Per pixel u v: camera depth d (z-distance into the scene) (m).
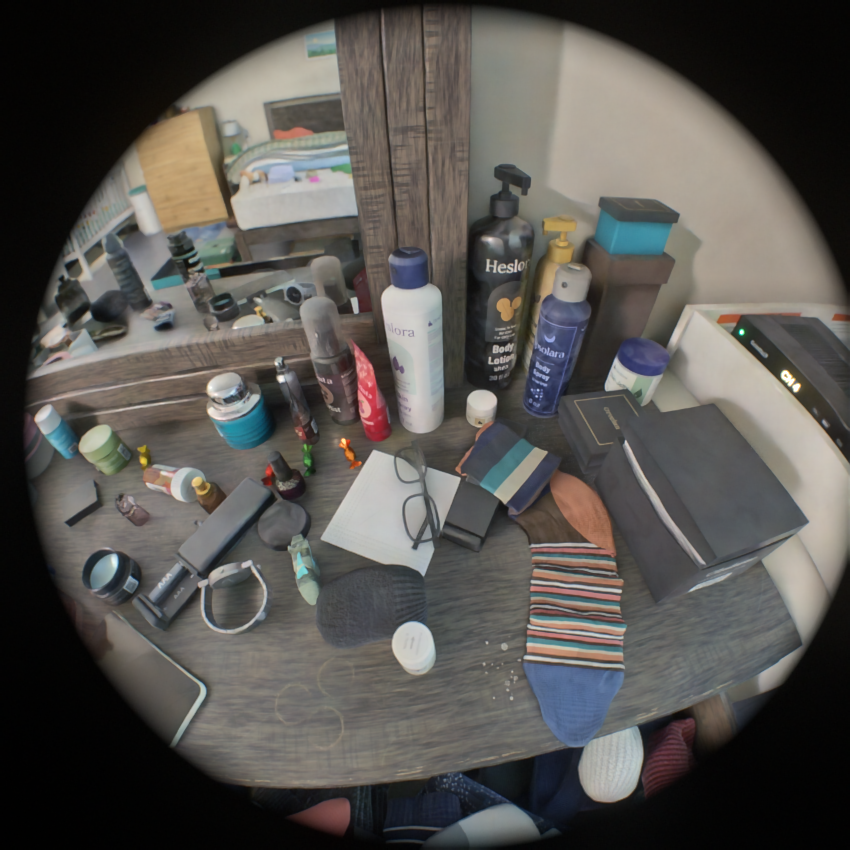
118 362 0.434
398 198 0.354
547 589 0.342
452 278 0.419
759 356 0.511
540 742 0.263
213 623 0.311
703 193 0.454
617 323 0.492
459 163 0.332
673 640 0.311
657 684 0.287
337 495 0.423
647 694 0.282
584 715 0.271
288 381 0.455
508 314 0.448
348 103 0.293
